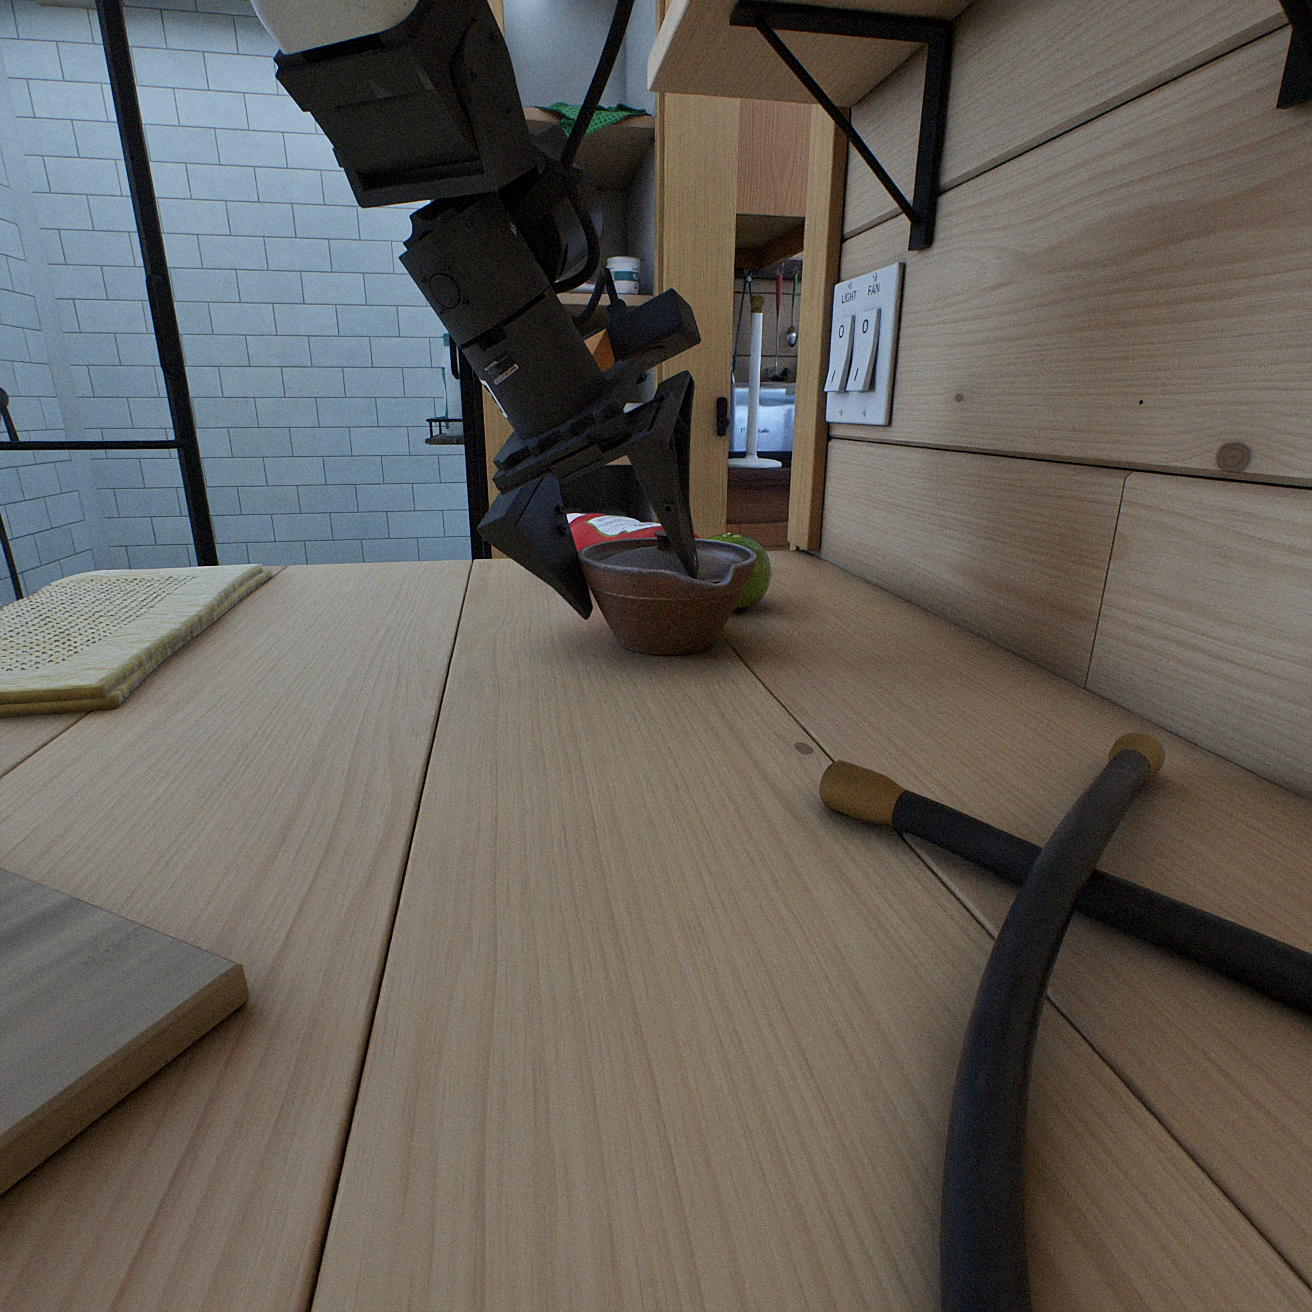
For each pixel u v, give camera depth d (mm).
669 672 413
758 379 1634
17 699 350
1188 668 333
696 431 1441
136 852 245
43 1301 122
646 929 210
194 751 316
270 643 460
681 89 580
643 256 1544
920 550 551
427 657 436
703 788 288
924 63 510
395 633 481
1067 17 381
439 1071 165
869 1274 126
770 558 723
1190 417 325
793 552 753
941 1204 130
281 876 233
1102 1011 181
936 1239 131
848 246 638
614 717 353
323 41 286
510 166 328
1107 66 358
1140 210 344
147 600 521
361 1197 138
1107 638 378
